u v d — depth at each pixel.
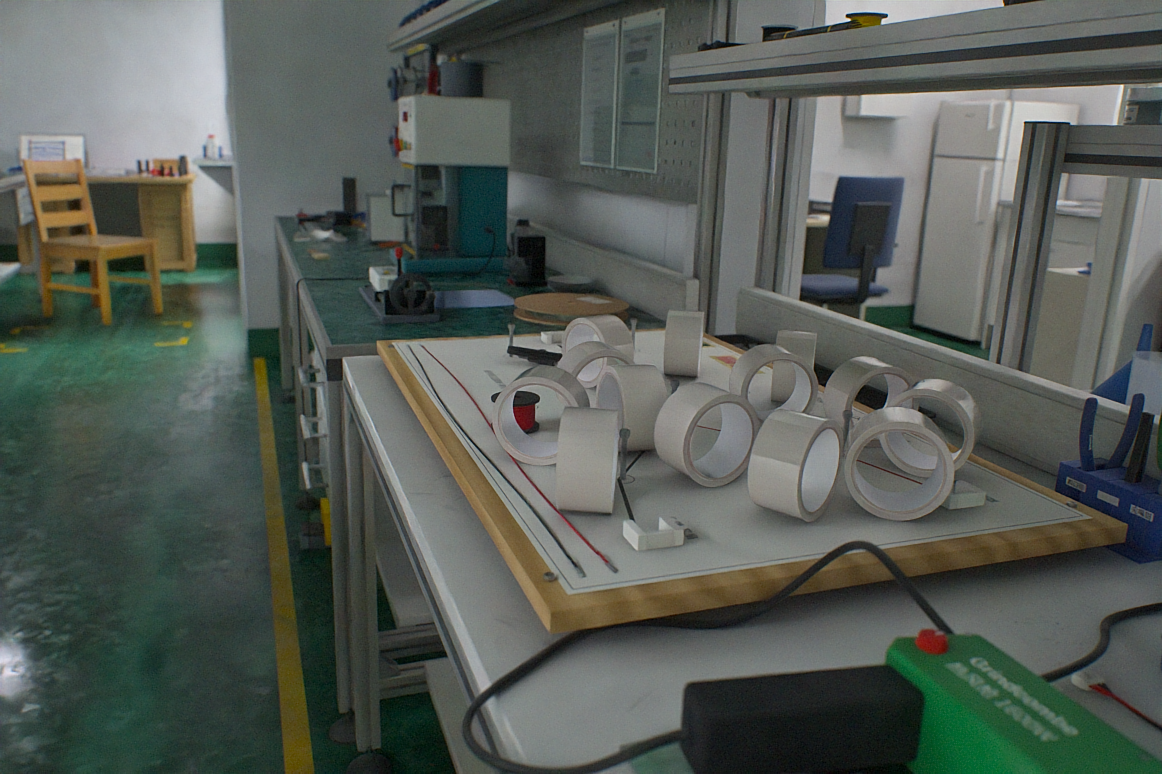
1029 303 1.264
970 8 5.559
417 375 1.274
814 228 5.404
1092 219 4.677
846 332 1.424
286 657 2.046
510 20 2.767
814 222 4.743
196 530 2.664
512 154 2.982
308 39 4.351
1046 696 0.523
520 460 0.949
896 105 5.378
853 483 0.842
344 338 1.641
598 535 0.787
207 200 7.663
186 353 4.672
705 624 0.710
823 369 1.456
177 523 2.705
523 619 0.718
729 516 0.836
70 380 4.124
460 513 0.912
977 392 1.174
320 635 2.140
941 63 0.971
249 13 4.238
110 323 5.224
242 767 1.694
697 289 1.797
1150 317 2.525
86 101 7.187
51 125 7.147
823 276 4.840
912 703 0.536
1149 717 0.621
